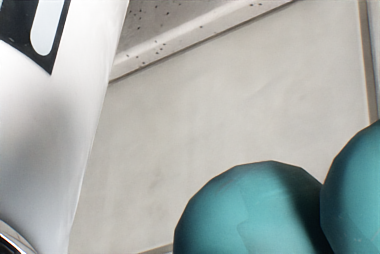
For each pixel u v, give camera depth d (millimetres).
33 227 265
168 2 448
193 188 386
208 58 424
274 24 407
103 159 435
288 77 384
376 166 100
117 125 442
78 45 299
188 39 435
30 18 282
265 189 115
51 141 277
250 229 113
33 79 276
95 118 315
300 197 115
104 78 323
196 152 396
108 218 411
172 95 427
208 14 423
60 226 283
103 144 441
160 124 421
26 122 269
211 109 405
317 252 112
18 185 262
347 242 103
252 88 395
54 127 280
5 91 267
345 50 372
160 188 399
